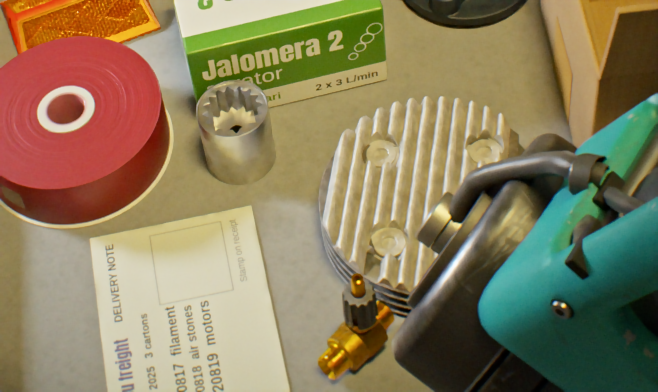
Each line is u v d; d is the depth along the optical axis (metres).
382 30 0.930
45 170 0.896
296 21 0.916
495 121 0.893
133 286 0.875
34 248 0.905
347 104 0.955
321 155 0.929
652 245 0.277
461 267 0.347
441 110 0.895
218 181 0.924
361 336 0.807
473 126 0.886
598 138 0.351
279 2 0.929
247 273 0.872
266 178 0.922
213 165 0.916
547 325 0.319
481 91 0.949
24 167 0.899
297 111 0.956
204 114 0.903
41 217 0.911
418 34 0.990
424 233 0.379
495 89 0.949
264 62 0.928
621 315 0.305
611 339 0.306
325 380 0.817
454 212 0.375
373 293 0.788
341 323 0.842
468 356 0.349
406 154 0.876
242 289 0.865
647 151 0.331
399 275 0.818
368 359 0.823
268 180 0.920
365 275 0.829
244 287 0.866
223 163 0.907
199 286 0.870
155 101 0.924
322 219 0.860
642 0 0.981
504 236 0.346
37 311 0.872
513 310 0.327
